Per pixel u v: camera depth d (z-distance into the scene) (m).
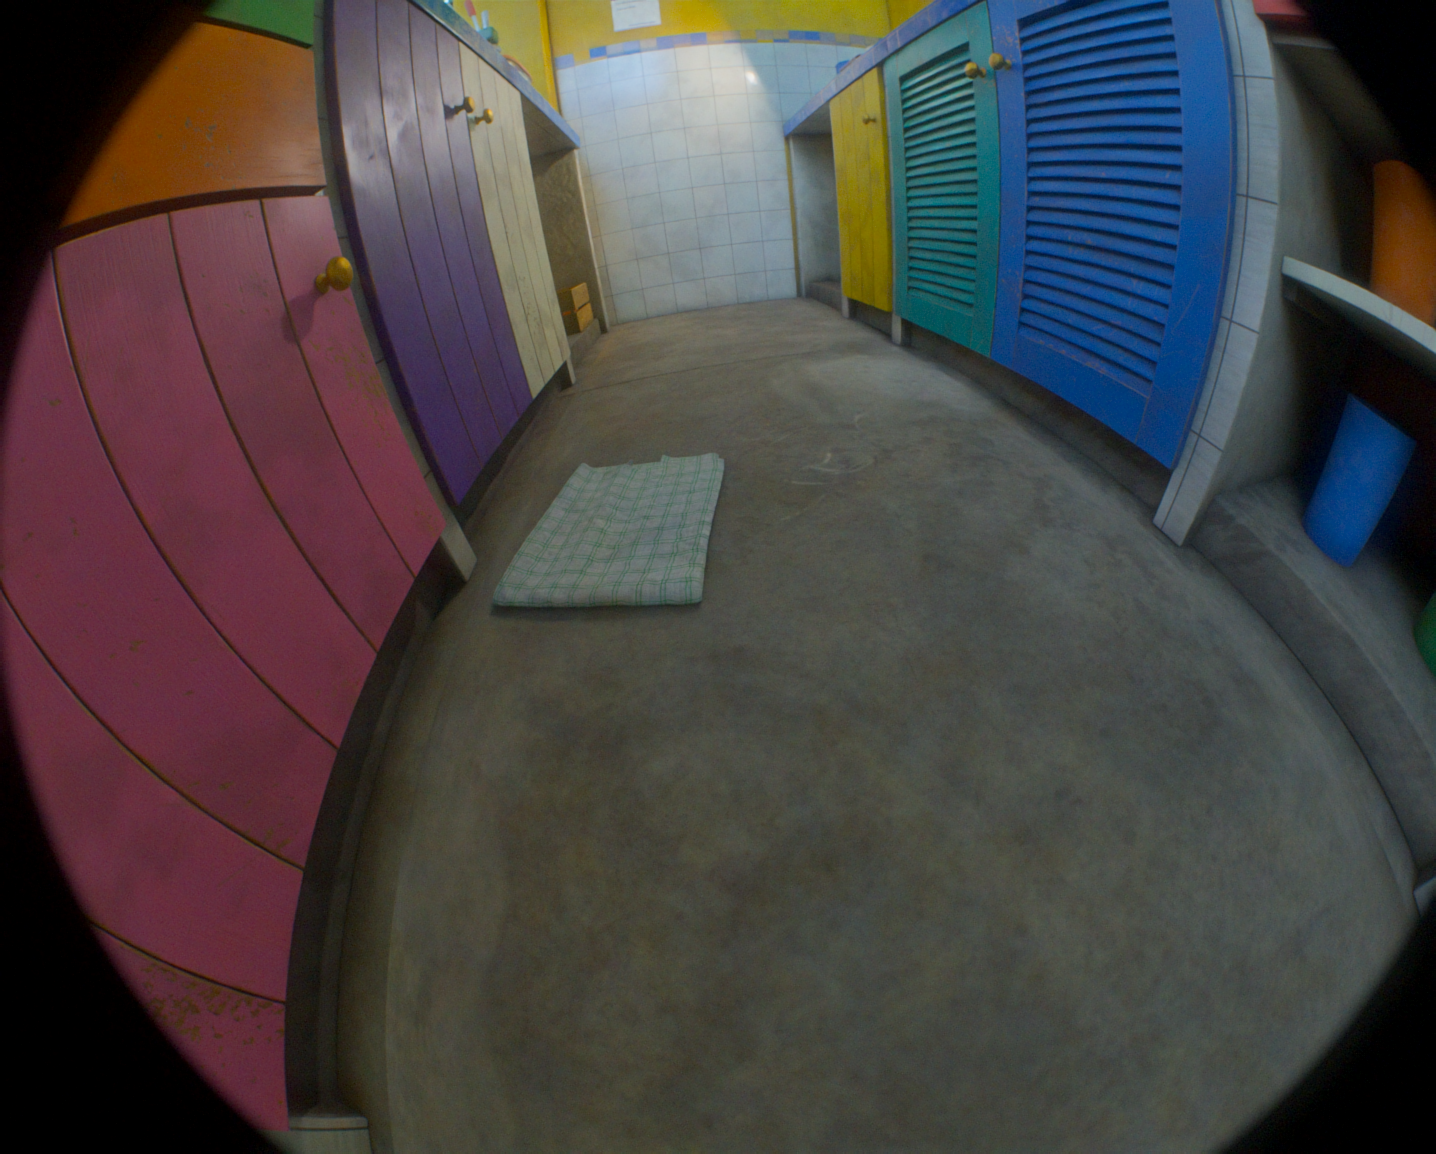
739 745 0.328
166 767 0.074
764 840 0.267
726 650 0.404
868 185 0.992
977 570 0.448
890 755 0.306
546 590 0.466
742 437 0.750
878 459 0.650
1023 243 0.554
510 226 0.682
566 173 1.324
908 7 0.947
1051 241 0.503
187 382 0.114
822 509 0.562
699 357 1.212
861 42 1.190
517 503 0.664
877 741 0.317
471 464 0.536
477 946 0.196
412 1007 0.143
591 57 1.108
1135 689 0.301
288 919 0.111
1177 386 0.366
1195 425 0.364
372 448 0.329
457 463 0.498
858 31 1.152
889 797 0.281
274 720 0.171
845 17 1.099
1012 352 0.682
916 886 0.227
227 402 0.153
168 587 0.104
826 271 1.899
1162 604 0.365
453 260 0.478
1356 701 0.156
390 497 0.355
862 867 0.244
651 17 1.025
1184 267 0.294
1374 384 0.219
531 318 0.810
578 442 0.823
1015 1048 0.123
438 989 0.162
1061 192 0.440
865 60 0.709
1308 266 0.151
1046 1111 0.078
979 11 0.336
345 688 0.252
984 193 0.590
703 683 0.378
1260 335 0.239
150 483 0.092
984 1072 0.116
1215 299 0.270
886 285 1.095
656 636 0.425
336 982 0.133
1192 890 0.156
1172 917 0.149
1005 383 0.794
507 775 0.311
